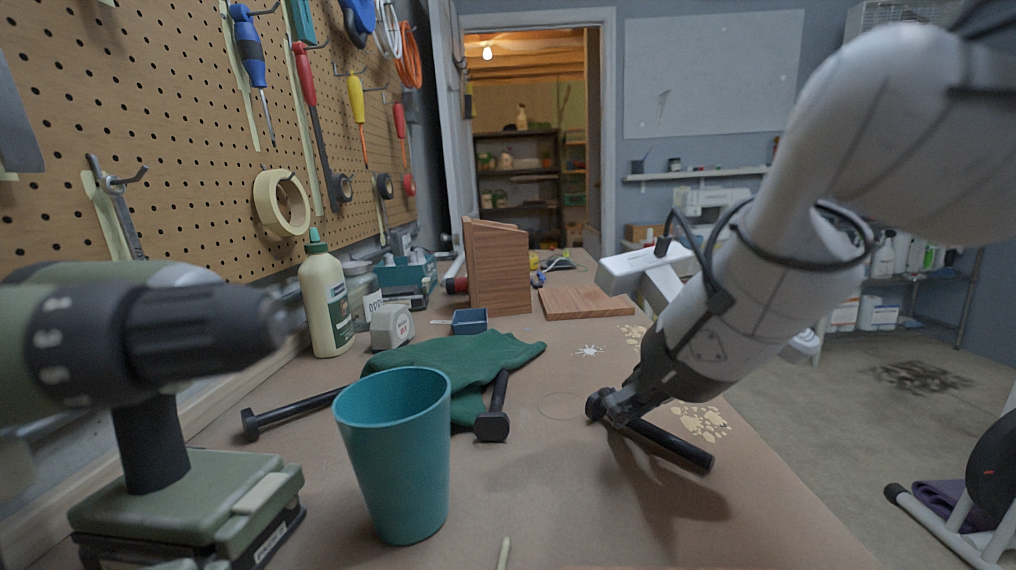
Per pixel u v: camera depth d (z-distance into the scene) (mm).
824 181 173
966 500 1178
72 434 361
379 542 314
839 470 1551
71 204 350
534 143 5112
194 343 159
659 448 402
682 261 350
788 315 222
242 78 579
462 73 1940
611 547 298
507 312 821
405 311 695
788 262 202
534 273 1178
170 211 448
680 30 2314
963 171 148
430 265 1039
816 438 1738
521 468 385
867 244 206
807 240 206
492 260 788
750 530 306
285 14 700
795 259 202
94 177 370
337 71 896
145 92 426
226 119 543
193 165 484
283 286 689
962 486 1333
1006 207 148
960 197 153
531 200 4979
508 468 386
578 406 484
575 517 326
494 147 5119
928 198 159
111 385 154
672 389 306
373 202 1070
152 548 270
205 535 261
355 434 270
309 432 463
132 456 278
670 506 332
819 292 208
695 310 265
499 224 897
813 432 1778
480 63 4382
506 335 681
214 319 162
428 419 281
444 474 314
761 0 2290
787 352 299
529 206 4880
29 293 154
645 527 314
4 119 284
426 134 1853
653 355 311
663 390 313
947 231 166
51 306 149
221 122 534
